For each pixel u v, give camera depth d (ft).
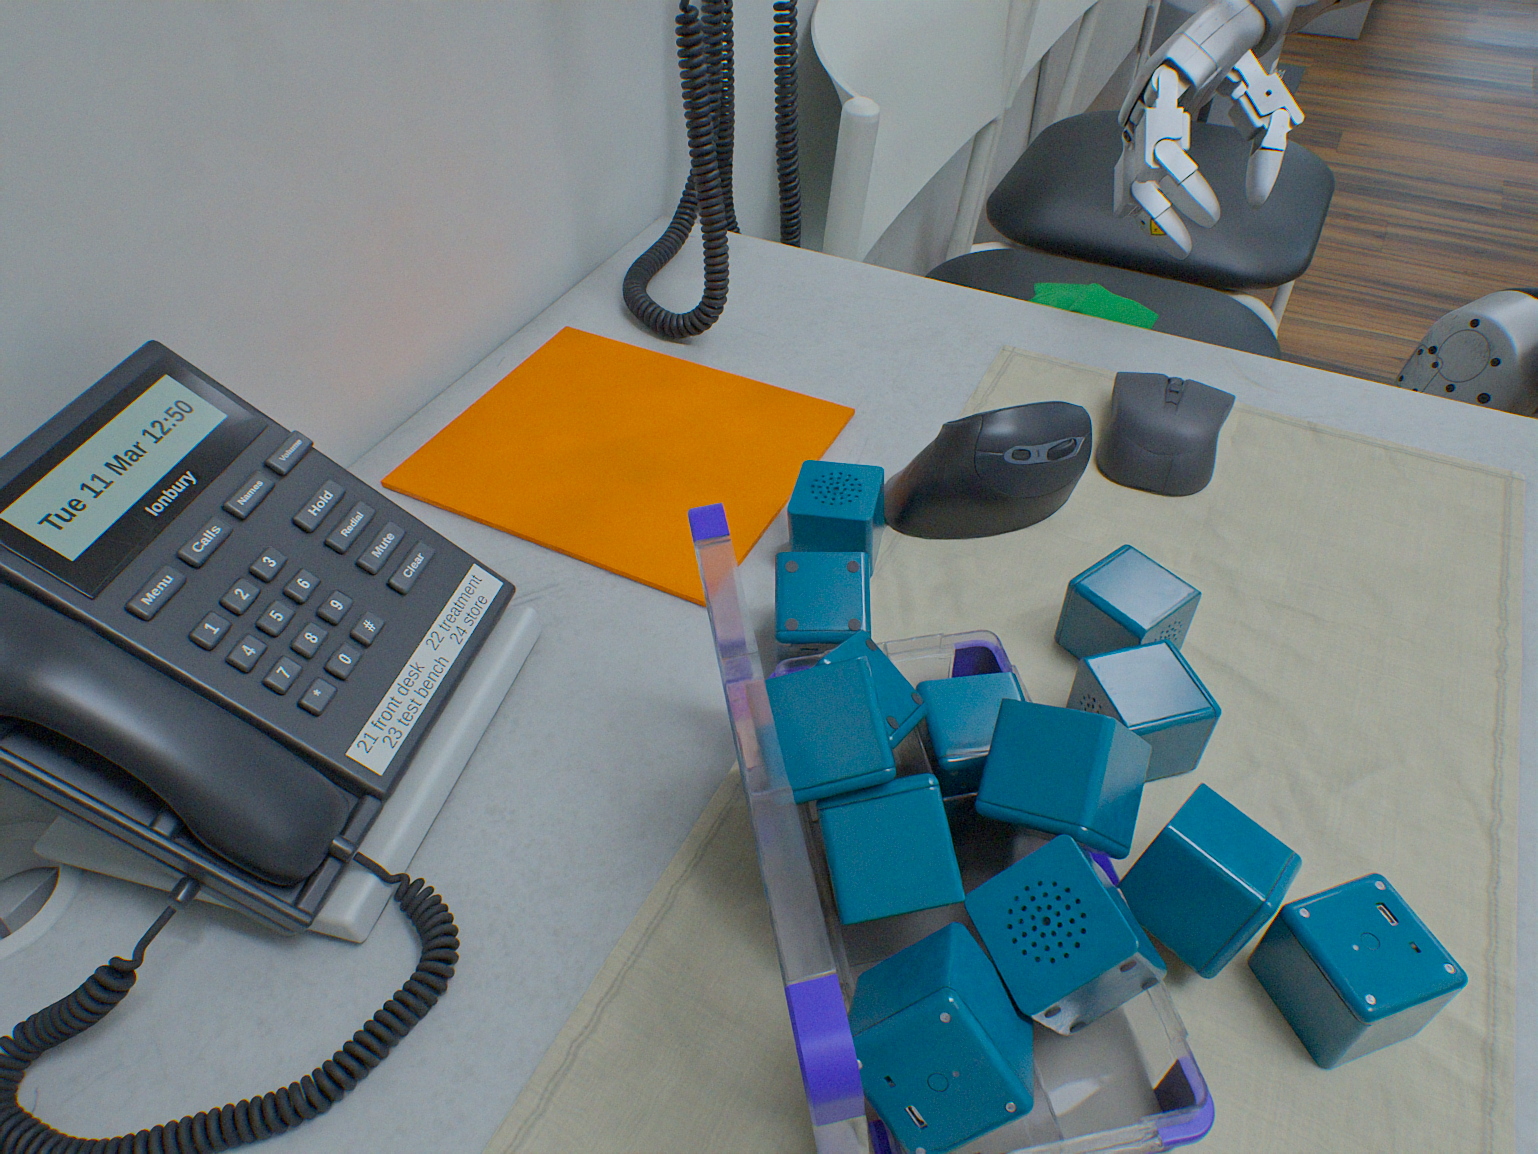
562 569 1.919
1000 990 1.152
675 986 1.364
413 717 1.549
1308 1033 1.282
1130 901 1.340
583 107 2.459
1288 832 1.513
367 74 1.889
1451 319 2.698
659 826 1.537
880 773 1.210
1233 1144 1.225
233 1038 1.331
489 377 2.358
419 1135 1.248
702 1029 1.324
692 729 1.660
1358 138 8.814
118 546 1.417
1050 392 2.278
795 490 1.841
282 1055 1.316
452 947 1.386
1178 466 1.994
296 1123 1.235
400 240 2.081
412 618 1.625
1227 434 2.164
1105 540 1.945
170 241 1.656
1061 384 2.298
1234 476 2.068
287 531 1.571
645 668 1.750
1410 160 8.501
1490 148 8.628
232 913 1.451
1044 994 1.136
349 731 1.487
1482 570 1.880
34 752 1.283
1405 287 7.126
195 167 1.655
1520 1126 1.240
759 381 2.305
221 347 1.796
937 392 2.293
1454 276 7.216
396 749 1.512
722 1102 1.265
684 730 1.659
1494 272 7.243
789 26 2.502
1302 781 1.573
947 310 2.530
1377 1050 1.297
